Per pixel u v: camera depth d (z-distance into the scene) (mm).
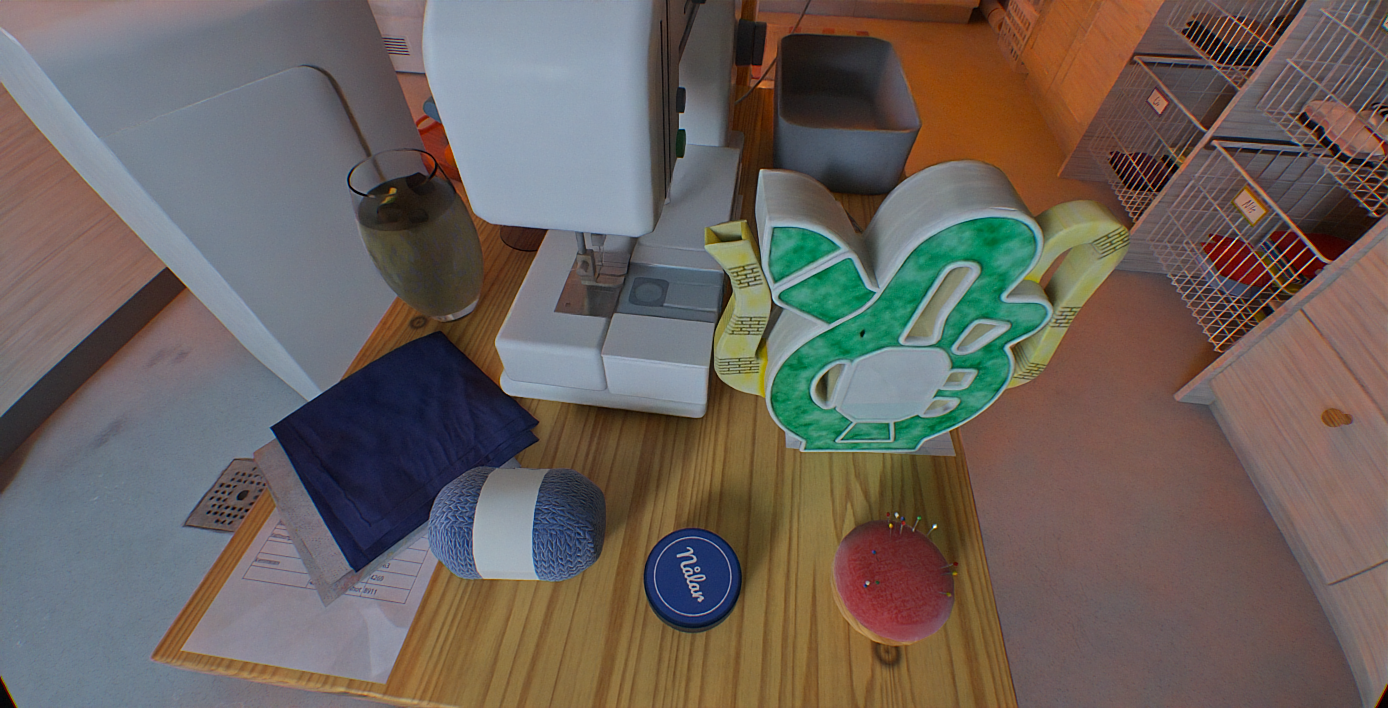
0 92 1066
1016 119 2248
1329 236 1413
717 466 399
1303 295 1070
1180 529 1132
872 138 561
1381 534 901
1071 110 1959
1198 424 1299
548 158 267
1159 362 1421
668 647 322
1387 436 912
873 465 401
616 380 386
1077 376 1389
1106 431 1284
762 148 682
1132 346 1456
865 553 322
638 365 370
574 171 270
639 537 365
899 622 302
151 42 626
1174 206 1454
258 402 1309
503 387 415
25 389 1169
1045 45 2200
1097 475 1210
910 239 261
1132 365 1414
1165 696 940
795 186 267
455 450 394
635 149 258
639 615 333
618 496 383
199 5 652
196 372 1364
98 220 1273
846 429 383
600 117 247
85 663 950
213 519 1122
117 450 1221
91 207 1256
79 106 600
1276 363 1119
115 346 1396
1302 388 1063
